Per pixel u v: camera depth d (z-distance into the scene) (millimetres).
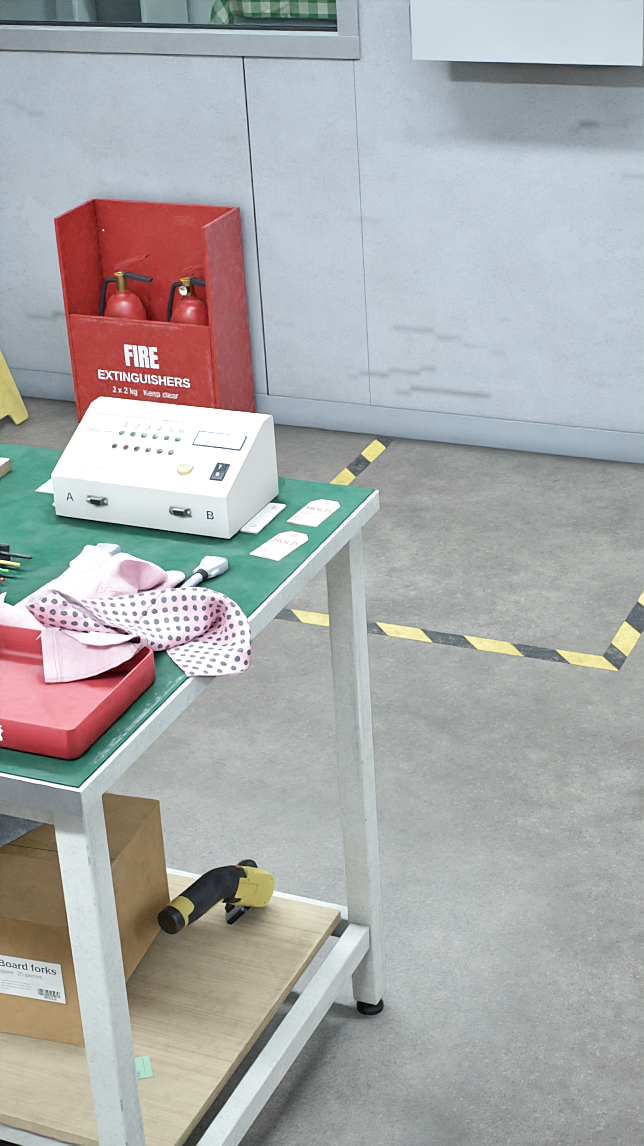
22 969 2601
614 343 4701
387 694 3835
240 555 2439
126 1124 2202
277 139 4845
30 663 2202
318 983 2752
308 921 2857
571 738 3641
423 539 4481
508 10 4265
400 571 4335
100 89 4995
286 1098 2789
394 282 4879
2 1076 2585
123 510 2530
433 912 3172
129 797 2822
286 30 4751
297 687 3883
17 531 2548
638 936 3082
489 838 3357
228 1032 2639
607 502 4606
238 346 5046
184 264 5076
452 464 4874
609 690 3796
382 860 3316
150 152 5012
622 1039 2860
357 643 2662
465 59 4354
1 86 5115
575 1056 2833
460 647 3994
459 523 4549
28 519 2582
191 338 4940
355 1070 2834
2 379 5268
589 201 4574
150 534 2514
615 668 3873
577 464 4825
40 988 2606
